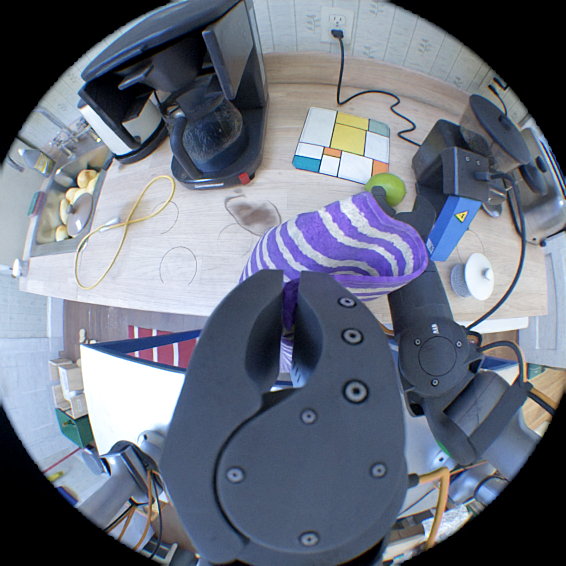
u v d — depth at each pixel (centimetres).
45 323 118.3
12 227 39.8
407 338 17.0
